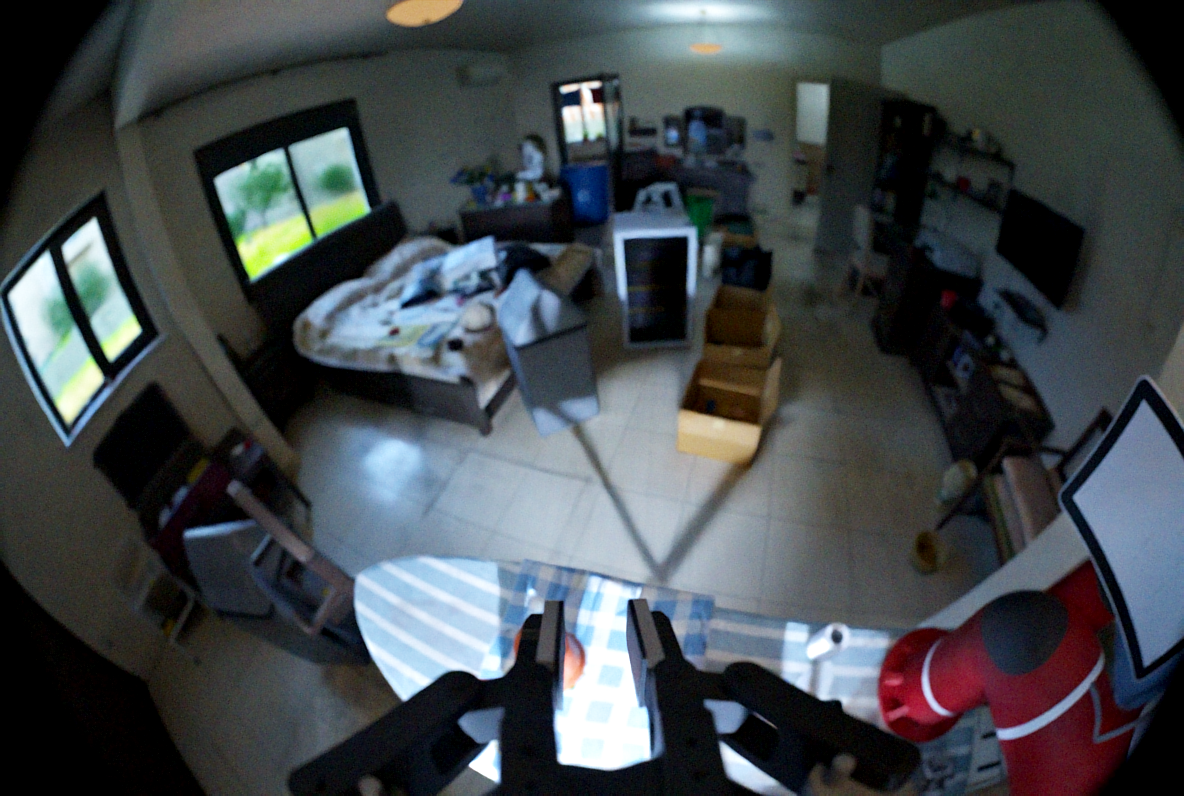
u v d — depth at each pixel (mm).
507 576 625
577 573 620
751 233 3608
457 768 62
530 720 62
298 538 559
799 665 453
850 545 1422
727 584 1394
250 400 1693
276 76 1599
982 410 1359
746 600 1330
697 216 4006
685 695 75
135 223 764
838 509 1569
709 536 1572
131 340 976
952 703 253
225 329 2014
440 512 1774
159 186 1119
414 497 1849
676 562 1498
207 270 1749
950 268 1824
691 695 75
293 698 972
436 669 491
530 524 1699
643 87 4236
